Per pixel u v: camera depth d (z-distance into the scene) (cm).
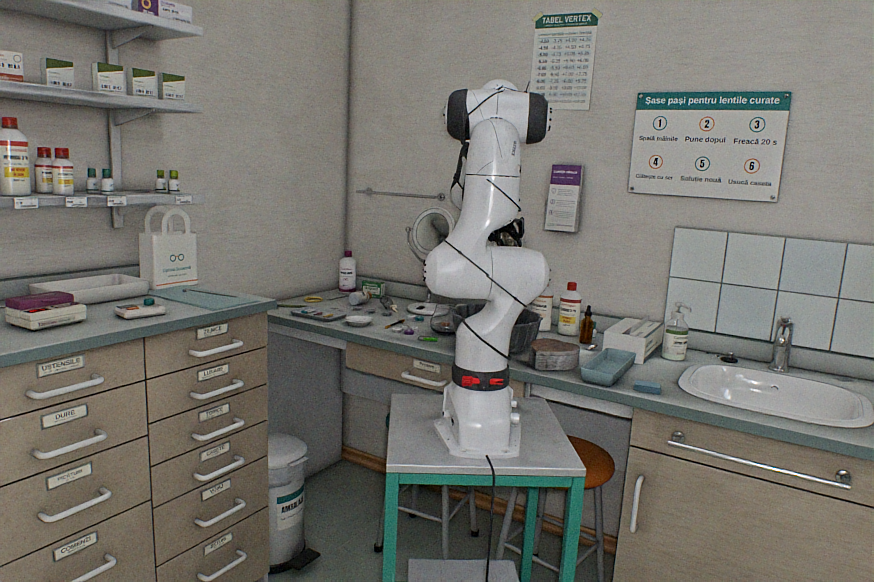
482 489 239.1
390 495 115.9
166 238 170.0
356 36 241.6
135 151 174.4
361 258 254.9
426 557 206.4
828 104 164.5
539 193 211.1
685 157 184.6
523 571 159.5
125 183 173.2
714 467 142.1
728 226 181.7
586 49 196.1
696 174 183.6
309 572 195.4
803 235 171.8
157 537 146.0
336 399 264.2
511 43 209.0
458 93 127.3
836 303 168.9
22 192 134.3
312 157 234.9
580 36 196.6
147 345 137.1
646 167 190.9
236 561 164.1
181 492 150.4
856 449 124.1
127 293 157.2
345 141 249.4
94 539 131.9
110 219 171.0
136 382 136.6
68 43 154.6
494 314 124.9
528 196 213.3
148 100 154.2
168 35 166.1
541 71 204.8
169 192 167.4
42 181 146.9
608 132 196.3
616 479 210.2
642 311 198.2
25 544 119.5
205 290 171.6
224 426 159.2
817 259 169.9
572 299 196.9
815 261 170.2
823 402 159.7
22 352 112.4
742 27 172.6
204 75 189.9
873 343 165.4
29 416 117.2
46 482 121.5
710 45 177.6
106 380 129.9
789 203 172.6
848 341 168.5
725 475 140.6
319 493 243.5
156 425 141.8
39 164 146.1
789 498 134.0
